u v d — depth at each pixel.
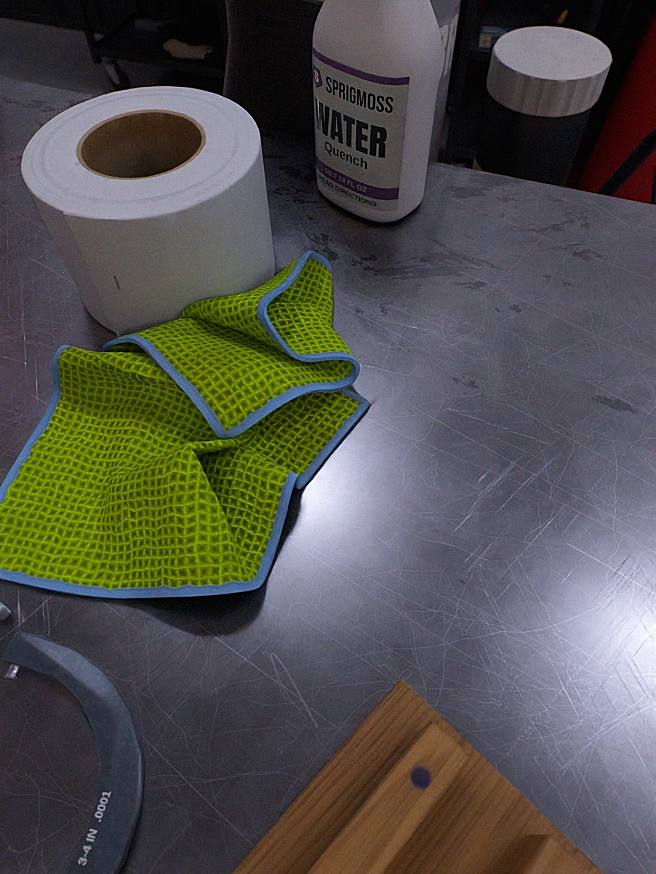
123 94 0.420
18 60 2.616
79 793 0.274
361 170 0.467
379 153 0.448
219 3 1.979
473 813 0.251
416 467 0.368
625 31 2.034
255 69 0.562
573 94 0.650
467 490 0.358
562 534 0.341
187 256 0.374
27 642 0.302
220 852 0.261
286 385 0.354
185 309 0.398
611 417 0.386
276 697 0.295
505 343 0.424
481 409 0.392
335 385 0.381
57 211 0.353
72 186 0.359
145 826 0.266
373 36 0.391
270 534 0.335
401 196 0.480
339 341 0.391
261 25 0.535
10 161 0.566
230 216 0.373
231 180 0.361
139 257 0.366
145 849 0.262
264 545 0.334
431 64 0.410
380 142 0.441
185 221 0.354
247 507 0.341
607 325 0.432
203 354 0.358
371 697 0.295
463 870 0.240
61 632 0.316
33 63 2.597
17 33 2.767
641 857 0.257
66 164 0.372
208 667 0.304
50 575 0.329
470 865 0.241
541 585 0.325
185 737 0.286
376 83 0.408
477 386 0.403
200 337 0.378
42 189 0.359
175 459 0.317
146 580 0.316
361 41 0.397
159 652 0.309
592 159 1.856
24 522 0.349
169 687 0.299
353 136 0.449
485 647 0.307
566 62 0.658
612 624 0.312
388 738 0.268
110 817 0.260
